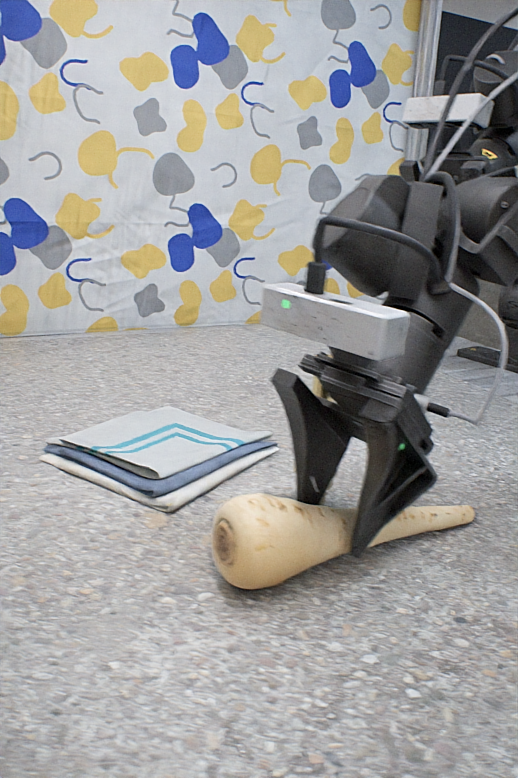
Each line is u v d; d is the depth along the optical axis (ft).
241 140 3.526
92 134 3.164
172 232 3.518
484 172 1.897
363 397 1.207
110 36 3.051
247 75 3.421
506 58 1.992
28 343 3.151
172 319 3.685
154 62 3.184
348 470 1.907
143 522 1.552
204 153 3.456
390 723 0.988
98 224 3.322
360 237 1.254
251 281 3.838
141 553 1.420
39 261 3.246
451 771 0.904
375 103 3.829
